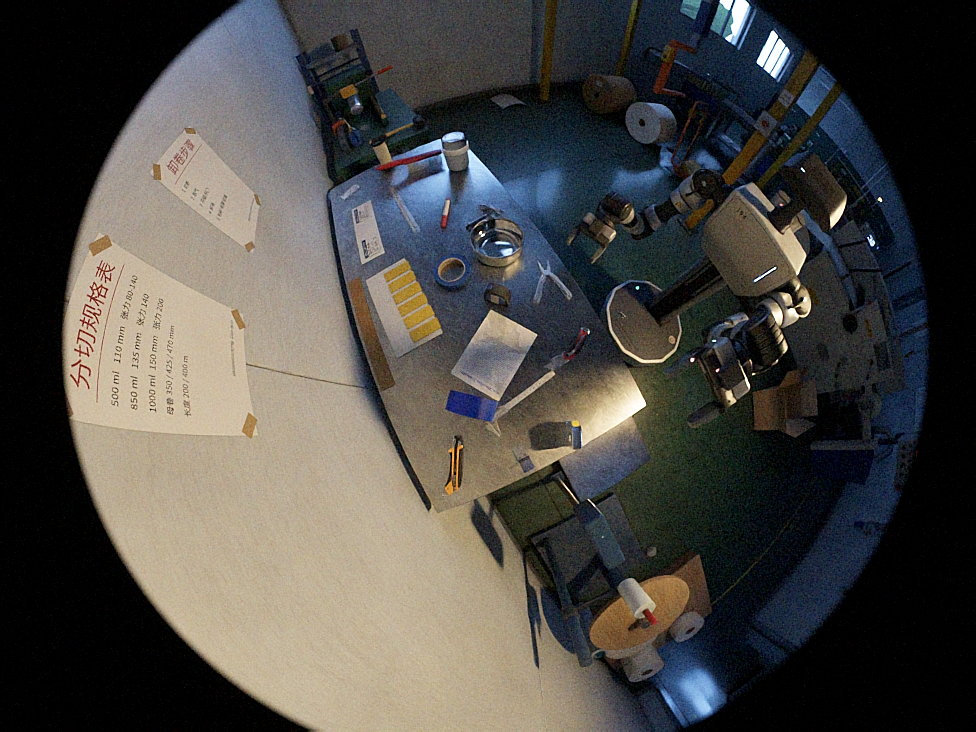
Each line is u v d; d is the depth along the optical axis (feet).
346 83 2.938
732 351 0.873
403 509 1.652
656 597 1.879
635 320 4.298
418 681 0.435
